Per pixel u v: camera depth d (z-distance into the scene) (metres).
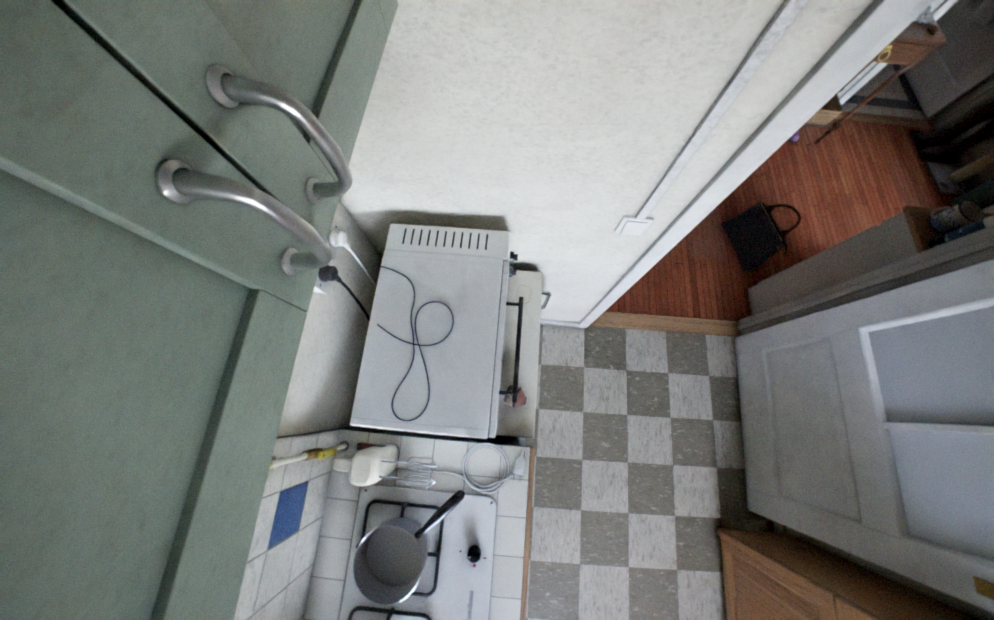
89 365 0.131
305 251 0.263
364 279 1.096
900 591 1.028
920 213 1.181
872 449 1.121
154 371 0.158
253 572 0.635
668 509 1.675
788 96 0.490
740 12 0.395
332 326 0.912
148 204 0.142
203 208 0.170
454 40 0.463
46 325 0.116
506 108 0.570
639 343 1.950
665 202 0.785
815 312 1.465
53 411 0.120
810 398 1.399
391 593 0.777
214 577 0.190
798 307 1.547
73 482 0.127
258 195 0.162
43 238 0.114
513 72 0.504
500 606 0.839
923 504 0.968
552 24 0.432
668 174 0.675
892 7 0.358
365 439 0.967
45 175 0.108
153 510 0.160
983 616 0.886
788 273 1.743
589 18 0.421
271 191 0.219
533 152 0.668
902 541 0.994
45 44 0.104
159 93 0.145
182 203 0.158
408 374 0.764
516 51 0.472
